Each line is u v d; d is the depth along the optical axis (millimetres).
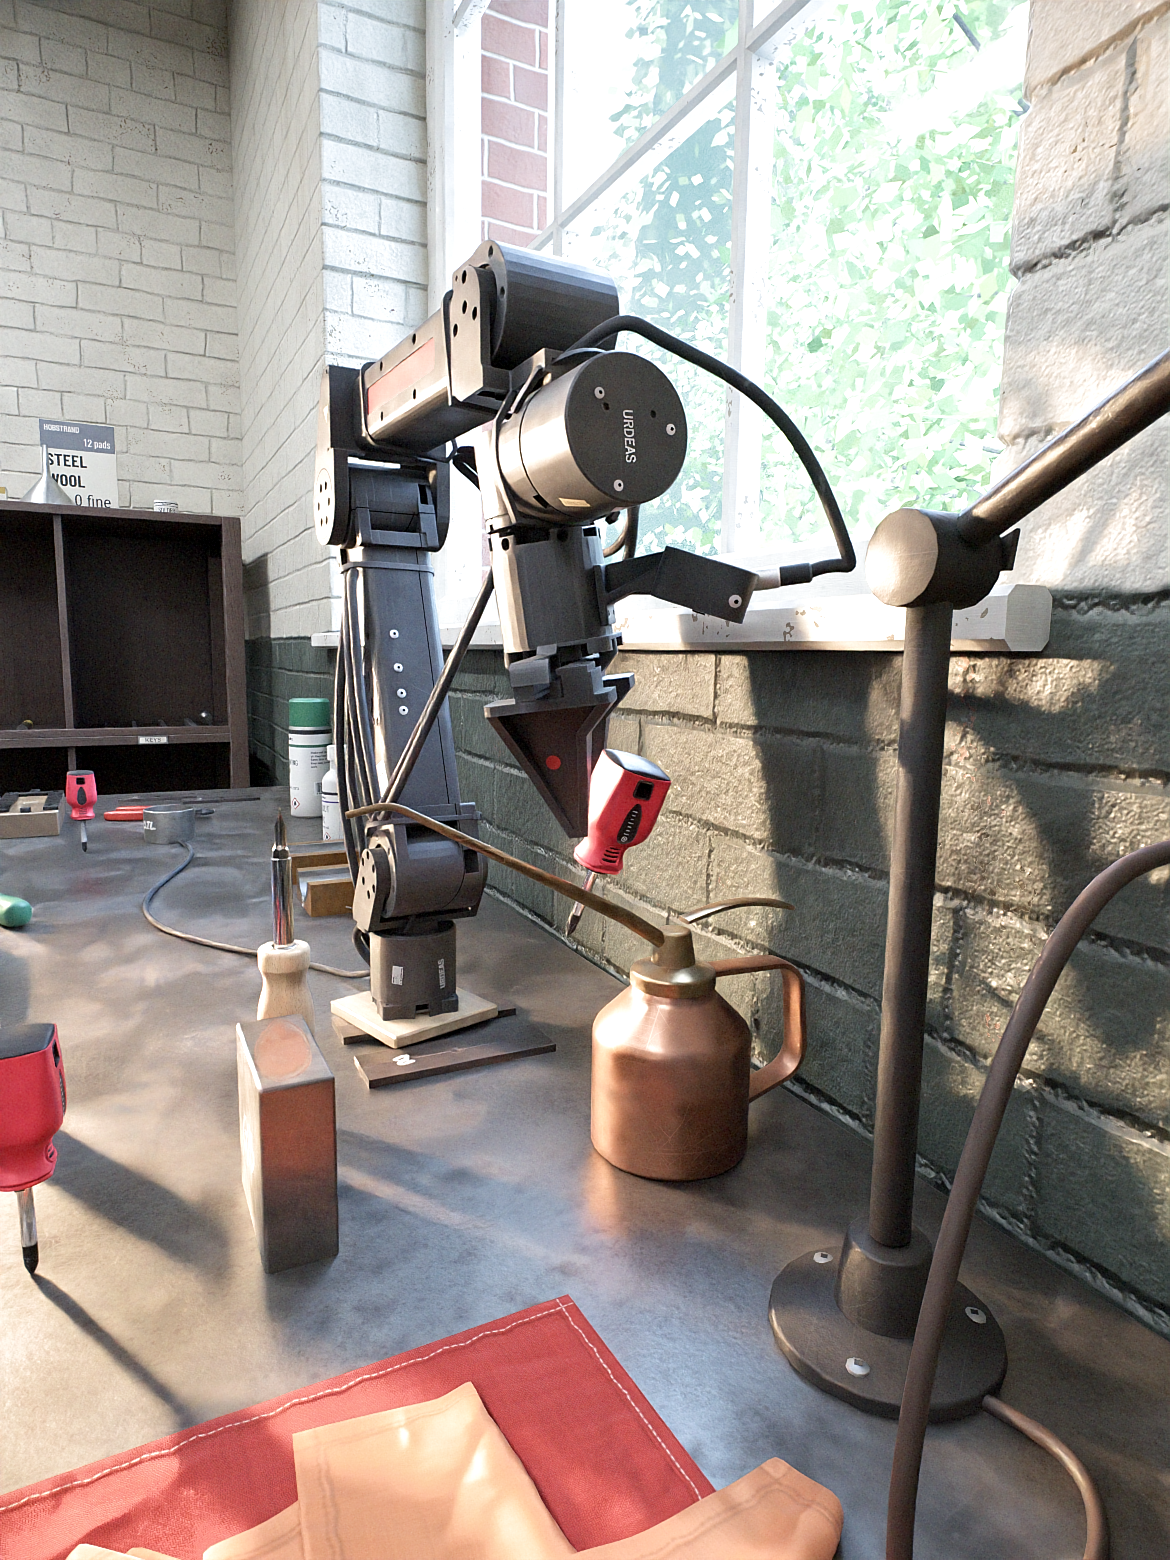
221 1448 307
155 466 2665
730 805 644
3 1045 370
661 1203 451
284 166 1964
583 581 448
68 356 2536
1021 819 437
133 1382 336
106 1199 448
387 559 640
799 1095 593
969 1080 471
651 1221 436
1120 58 378
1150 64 367
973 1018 467
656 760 729
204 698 2774
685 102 1031
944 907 480
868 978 532
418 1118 530
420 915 643
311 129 1715
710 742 662
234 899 989
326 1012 683
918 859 333
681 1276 398
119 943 836
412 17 1703
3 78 2395
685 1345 358
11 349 2476
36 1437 312
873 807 522
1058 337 408
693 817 686
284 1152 392
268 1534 276
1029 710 430
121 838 1297
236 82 2506
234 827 1389
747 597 436
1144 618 380
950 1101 483
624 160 1153
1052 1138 430
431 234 1745
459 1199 452
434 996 643
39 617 2556
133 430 2628
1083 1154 417
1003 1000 451
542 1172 476
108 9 2476
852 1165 487
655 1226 433
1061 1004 423
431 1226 430
